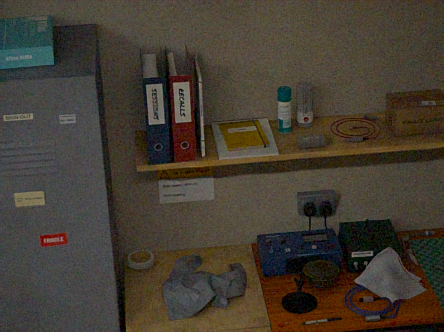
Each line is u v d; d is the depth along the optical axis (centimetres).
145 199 392.9
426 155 396.8
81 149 326.5
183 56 368.1
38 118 320.2
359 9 366.9
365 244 382.3
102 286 350.6
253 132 368.0
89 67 321.1
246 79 374.7
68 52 333.2
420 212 408.2
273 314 362.0
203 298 363.2
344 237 387.3
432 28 373.2
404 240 399.9
